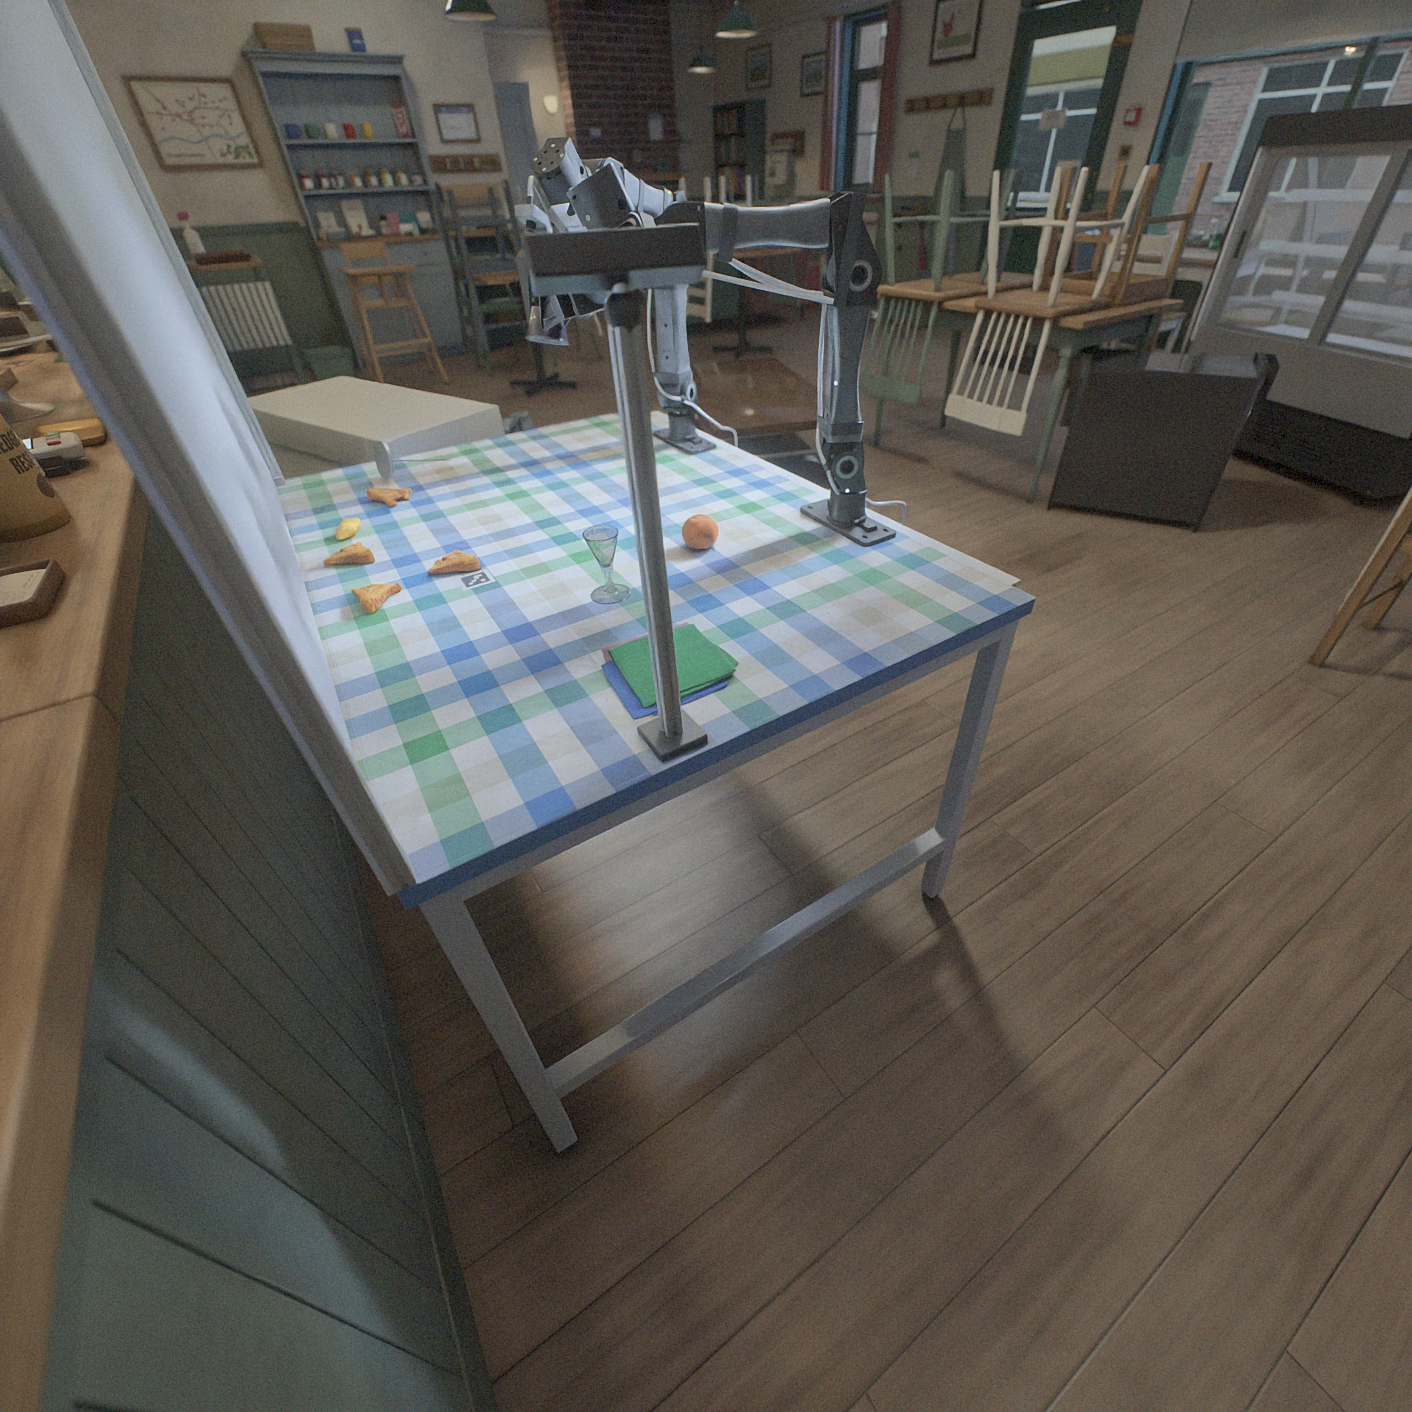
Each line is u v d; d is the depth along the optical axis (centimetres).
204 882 67.6
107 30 436.4
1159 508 277.8
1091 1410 83.9
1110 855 150.4
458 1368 79.1
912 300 311.5
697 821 162.2
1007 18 515.1
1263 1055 116.2
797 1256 96.7
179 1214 41.9
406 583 106.2
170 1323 37.3
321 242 523.5
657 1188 103.7
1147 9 443.9
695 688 80.6
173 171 483.1
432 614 98.3
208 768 82.9
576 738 75.5
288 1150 60.2
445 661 88.5
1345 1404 83.6
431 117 544.6
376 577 108.2
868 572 104.2
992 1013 123.4
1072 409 278.3
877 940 135.7
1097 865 148.4
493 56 678.0
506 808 67.5
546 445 159.0
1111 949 132.6
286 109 496.9
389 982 131.9
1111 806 161.8
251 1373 42.2
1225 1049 117.1
